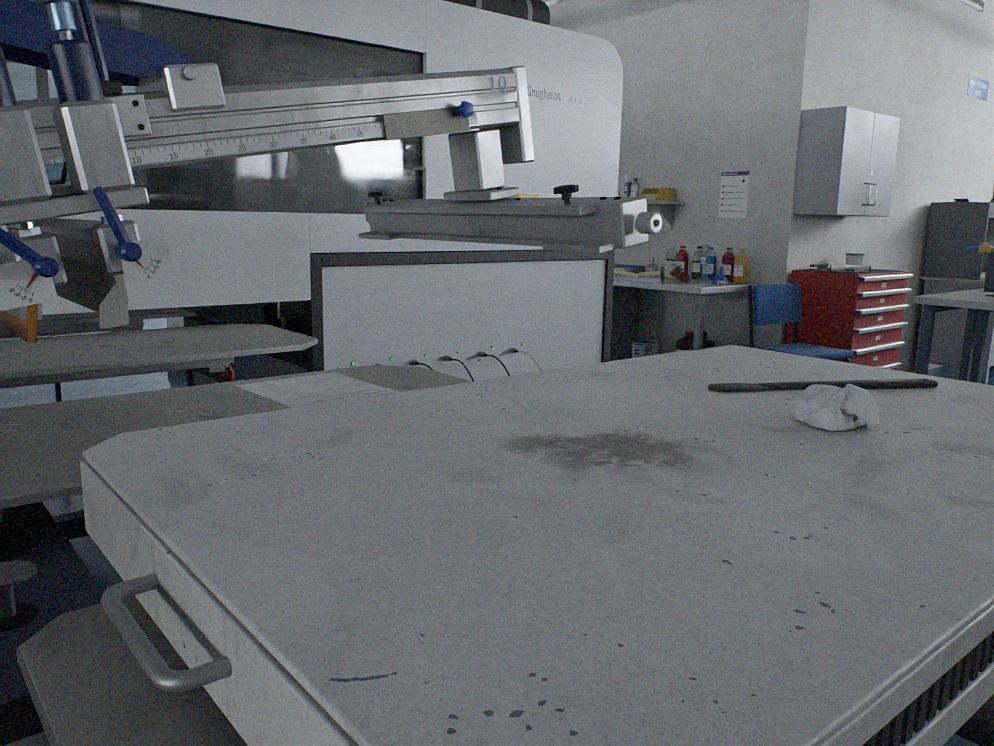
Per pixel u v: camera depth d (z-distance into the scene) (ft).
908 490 1.905
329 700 1.035
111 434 3.644
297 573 1.400
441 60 8.258
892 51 17.365
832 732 1.003
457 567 1.437
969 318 13.109
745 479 1.964
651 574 1.424
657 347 18.079
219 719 1.605
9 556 2.944
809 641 1.204
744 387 3.001
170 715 1.614
